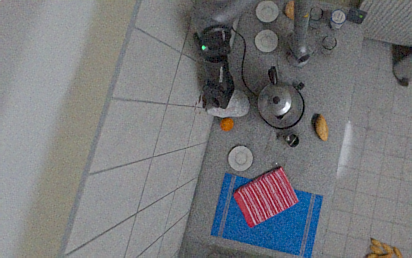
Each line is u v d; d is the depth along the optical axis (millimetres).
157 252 593
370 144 1675
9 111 94
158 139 488
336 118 790
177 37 476
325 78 805
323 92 799
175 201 633
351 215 1622
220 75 486
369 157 1665
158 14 405
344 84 802
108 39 323
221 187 765
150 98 433
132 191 439
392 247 1599
